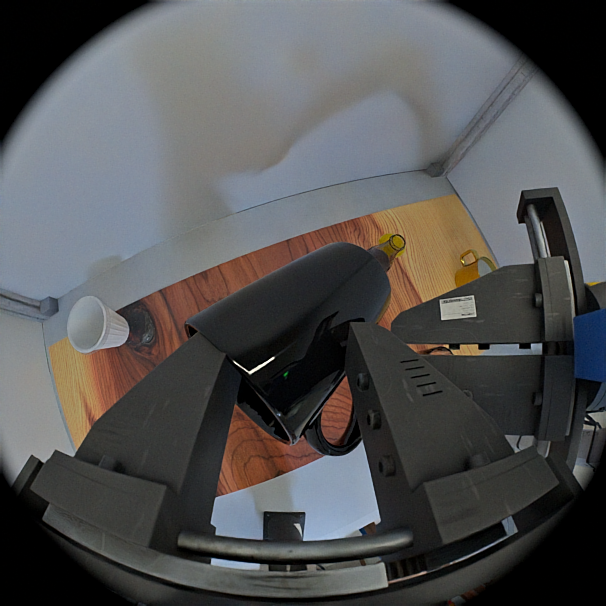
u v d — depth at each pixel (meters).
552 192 0.062
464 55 0.217
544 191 0.065
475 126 0.422
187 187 0.371
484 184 0.517
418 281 0.525
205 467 0.052
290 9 0.137
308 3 0.132
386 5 0.138
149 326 0.435
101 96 0.146
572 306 0.057
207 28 0.134
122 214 0.341
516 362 0.070
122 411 0.053
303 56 0.209
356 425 0.133
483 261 0.481
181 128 0.253
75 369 0.389
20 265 0.260
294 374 0.086
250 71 0.211
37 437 0.262
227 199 0.456
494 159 0.445
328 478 0.410
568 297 0.054
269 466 0.402
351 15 0.154
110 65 0.120
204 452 0.053
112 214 0.326
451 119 0.407
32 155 0.142
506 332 0.075
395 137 0.442
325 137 0.387
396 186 0.590
